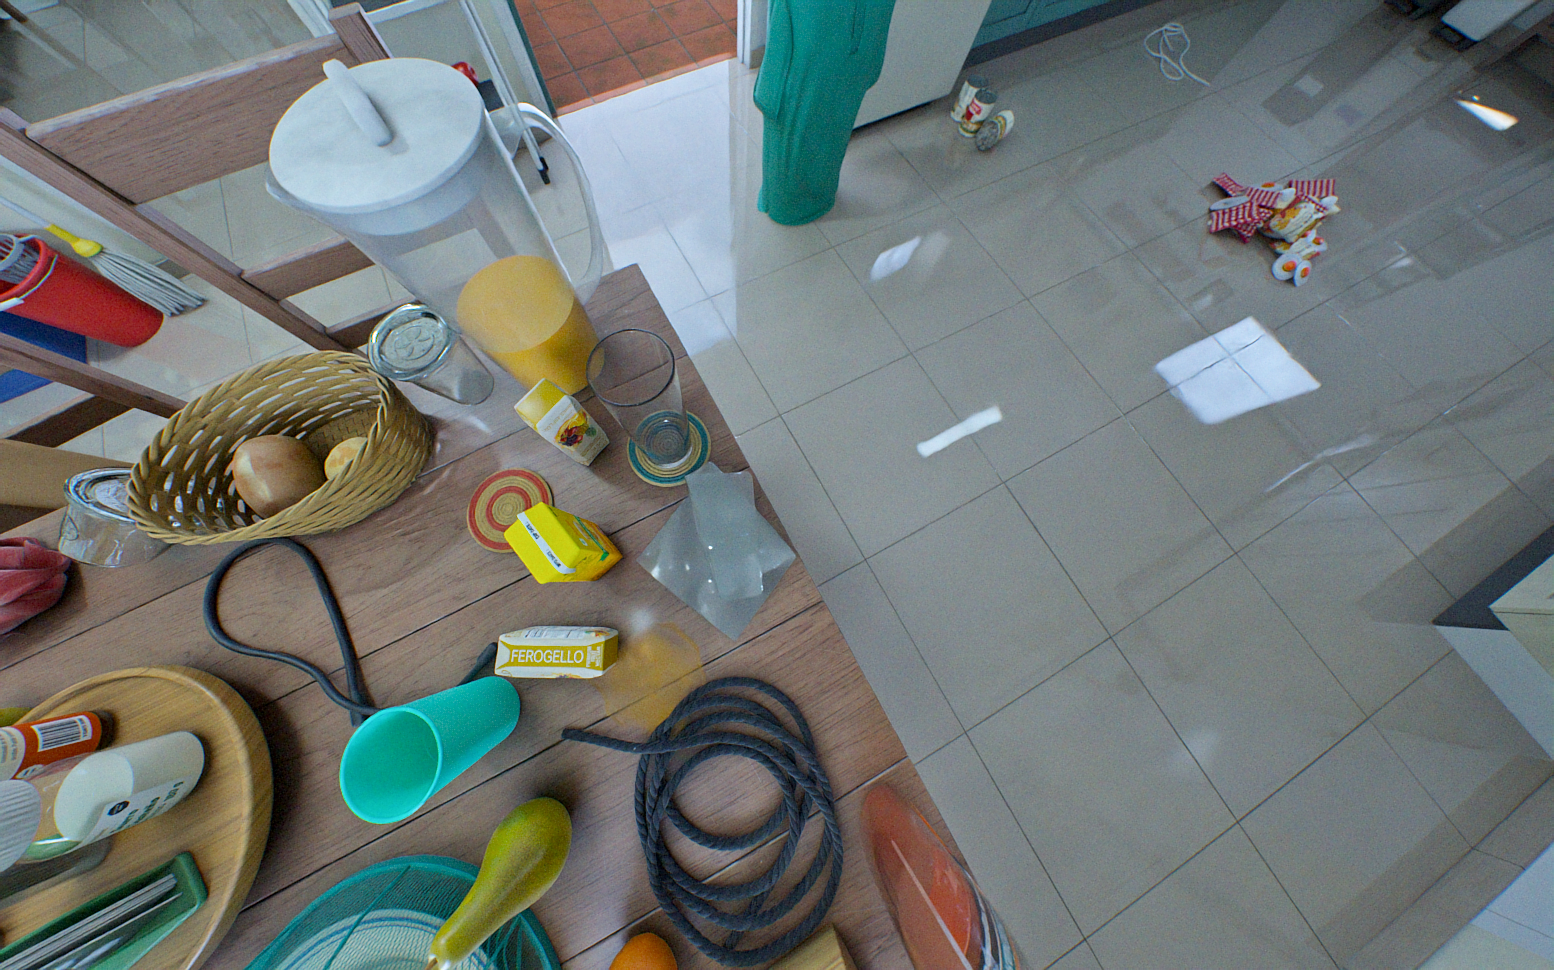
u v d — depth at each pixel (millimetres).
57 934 212
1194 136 1537
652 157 1501
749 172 1477
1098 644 1030
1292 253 1328
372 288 1344
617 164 1492
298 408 360
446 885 273
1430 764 948
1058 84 1617
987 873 898
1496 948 766
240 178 1492
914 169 1483
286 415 359
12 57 1710
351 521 354
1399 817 918
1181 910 874
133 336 1262
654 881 275
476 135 189
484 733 269
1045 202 1439
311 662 330
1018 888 890
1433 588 1062
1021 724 981
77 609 342
